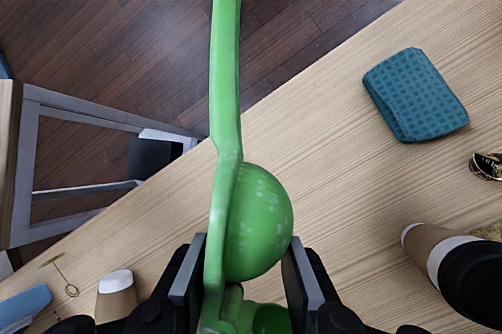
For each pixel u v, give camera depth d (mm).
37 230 446
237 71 105
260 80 1114
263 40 1111
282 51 1086
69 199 1443
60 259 394
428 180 249
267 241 71
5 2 1613
